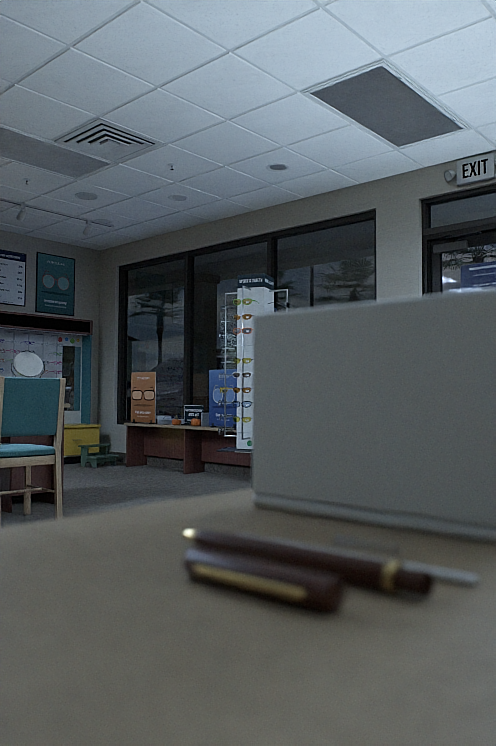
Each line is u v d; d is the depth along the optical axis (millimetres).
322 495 373
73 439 7357
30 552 285
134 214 6517
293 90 3852
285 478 392
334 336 371
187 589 232
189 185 5609
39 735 131
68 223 6864
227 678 159
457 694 150
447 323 325
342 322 368
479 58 3451
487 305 311
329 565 240
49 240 7631
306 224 5989
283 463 394
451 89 3809
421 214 5208
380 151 4798
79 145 4687
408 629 193
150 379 6946
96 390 8093
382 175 5322
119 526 344
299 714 141
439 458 325
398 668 165
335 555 242
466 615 205
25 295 7365
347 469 362
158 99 3970
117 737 130
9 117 4226
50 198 5988
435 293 5157
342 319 368
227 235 6634
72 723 136
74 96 3929
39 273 7509
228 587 235
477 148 4717
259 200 6032
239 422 4676
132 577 247
